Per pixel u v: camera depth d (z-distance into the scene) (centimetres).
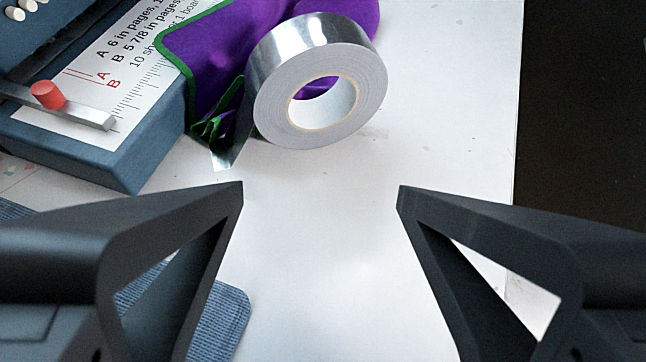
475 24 42.7
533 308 44.2
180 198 8.4
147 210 6.9
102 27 31.9
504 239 7.1
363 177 30.1
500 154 32.2
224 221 10.8
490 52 39.9
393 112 34.3
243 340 22.9
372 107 29.1
